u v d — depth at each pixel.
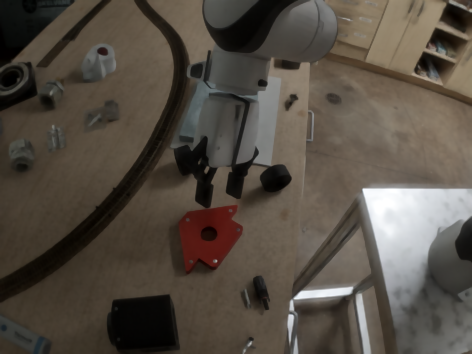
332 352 1.420
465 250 0.530
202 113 0.470
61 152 0.654
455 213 0.715
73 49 0.872
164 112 0.739
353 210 0.782
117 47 0.885
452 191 0.754
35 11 2.307
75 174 0.627
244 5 0.289
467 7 1.935
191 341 0.477
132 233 0.570
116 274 0.524
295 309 1.535
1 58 2.465
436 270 0.608
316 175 2.013
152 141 0.681
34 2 2.246
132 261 0.541
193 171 0.473
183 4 1.066
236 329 0.495
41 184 0.604
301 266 1.669
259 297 0.516
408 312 0.568
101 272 0.522
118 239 0.561
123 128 0.707
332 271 1.666
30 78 0.734
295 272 1.647
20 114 0.707
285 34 0.328
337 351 1.424
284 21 0.308
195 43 0.920
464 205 0.733
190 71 0.496
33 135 0.673
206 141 0.471
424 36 2.293
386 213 0.696
